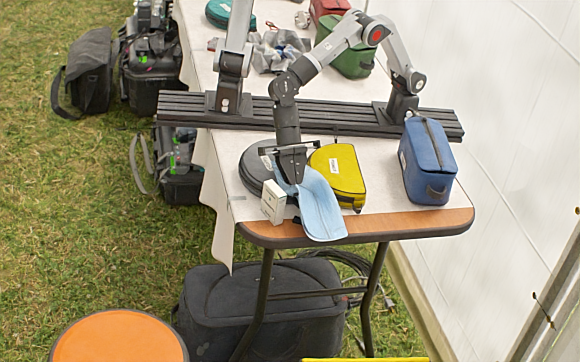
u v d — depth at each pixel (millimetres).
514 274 1809
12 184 2635
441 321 2231
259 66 2108
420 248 2367
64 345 1567
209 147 1875
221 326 1955
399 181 1773
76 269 2344
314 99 1956
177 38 3063
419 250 2375
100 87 3018
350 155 1745
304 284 2113
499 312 1887
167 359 1582
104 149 2911
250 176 1632
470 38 1977
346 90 2101
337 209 1610
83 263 2392
